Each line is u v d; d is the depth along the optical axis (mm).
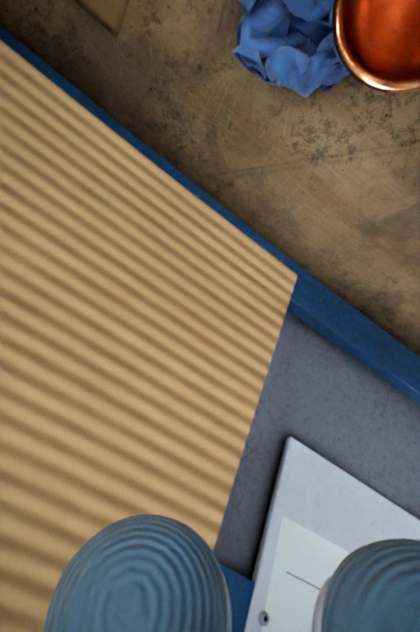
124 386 171
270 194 500
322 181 467
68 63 463
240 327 208
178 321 192
